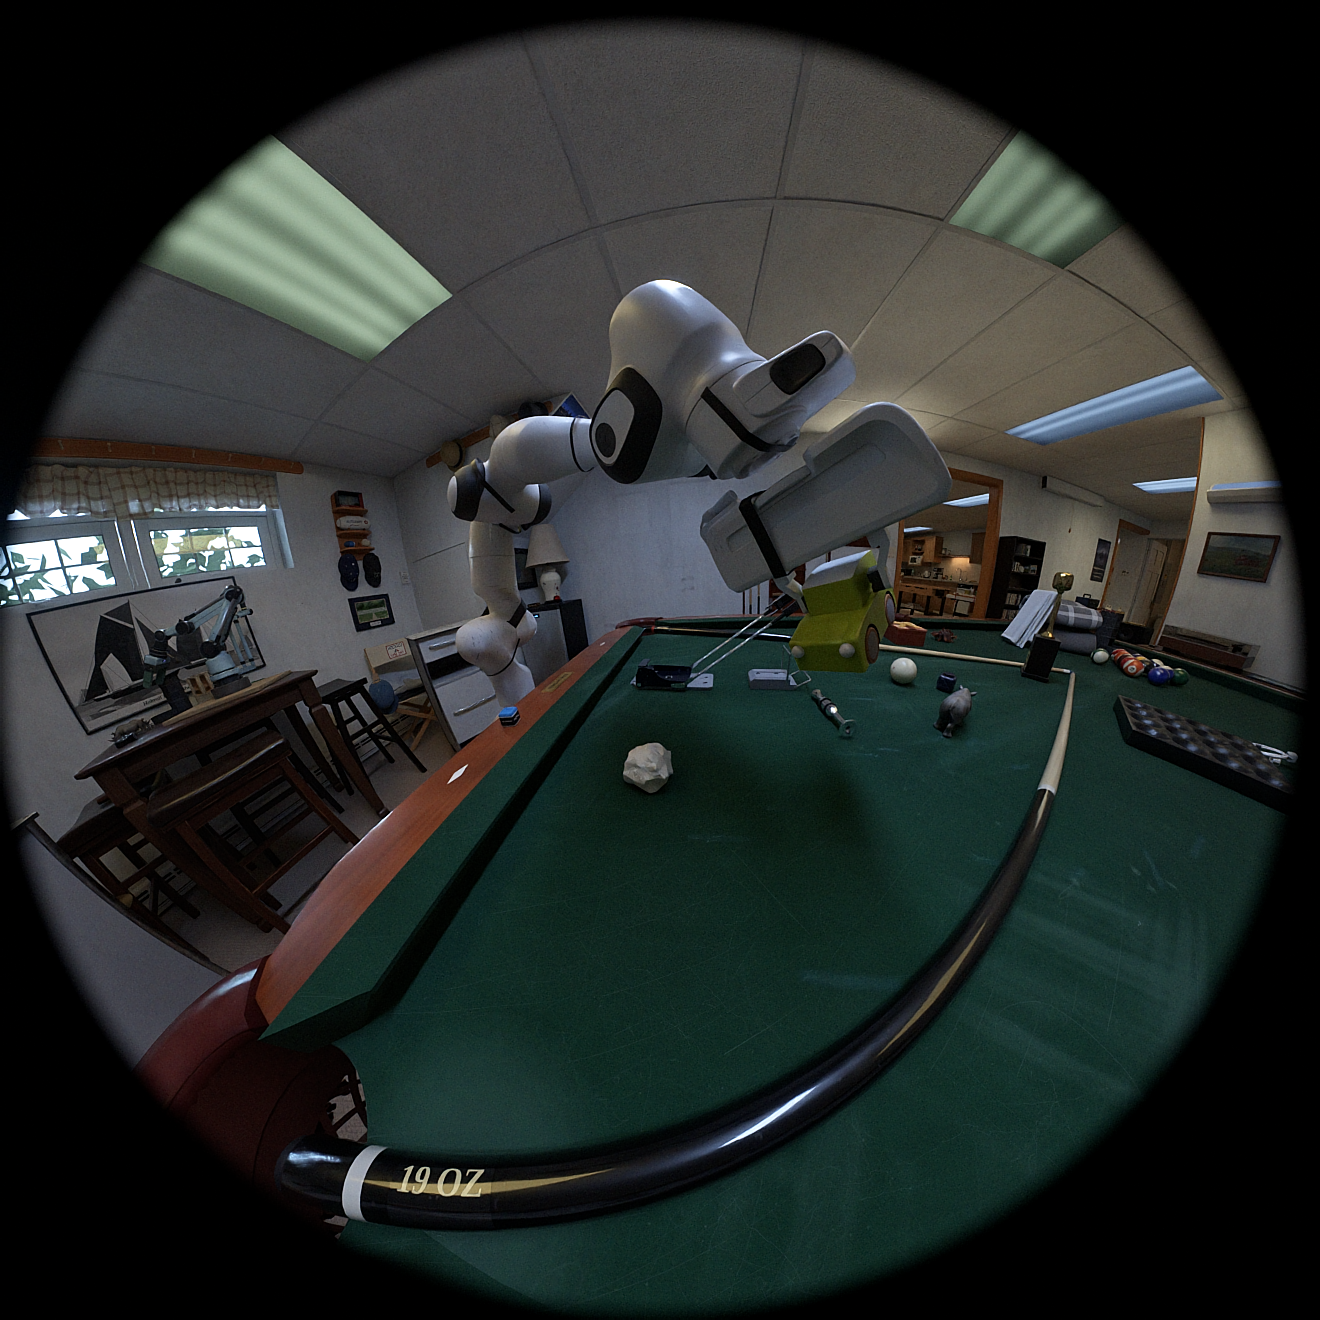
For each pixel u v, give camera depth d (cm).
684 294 9.5
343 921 9.0
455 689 124.2
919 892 11.9
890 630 69.5
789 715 38.8
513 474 33.2
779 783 26.3
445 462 131.5
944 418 99.9
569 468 32.9
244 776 35.4
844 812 20.8
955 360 54.1
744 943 12.5
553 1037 7.7
